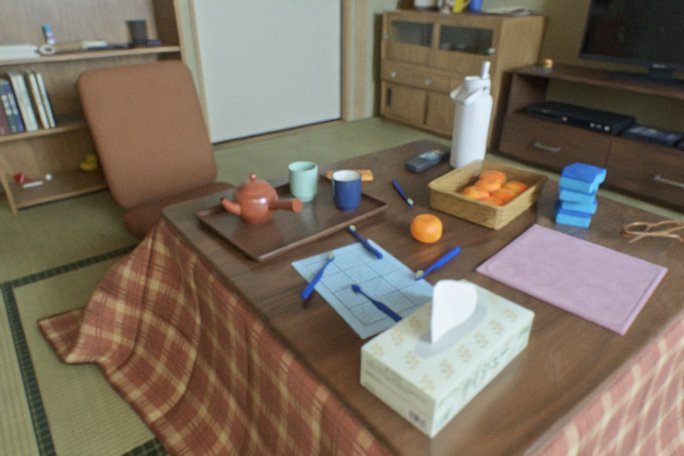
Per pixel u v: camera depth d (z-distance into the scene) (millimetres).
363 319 739
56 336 1269
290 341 700
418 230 941
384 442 556
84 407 1086
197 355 1044
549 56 2585
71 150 2262
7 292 1482
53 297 1459
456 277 848
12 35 1967
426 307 670
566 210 1032
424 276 850
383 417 577
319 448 682
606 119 2143
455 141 1305
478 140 1277
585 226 1018
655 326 729
